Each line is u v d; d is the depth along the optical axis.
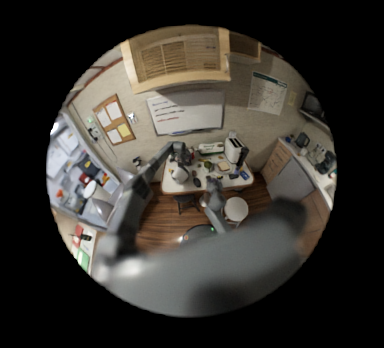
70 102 0.362
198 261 0.074
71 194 1.310
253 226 0.093
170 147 0.633
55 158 0.787
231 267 0.064
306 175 0.581
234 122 0.906
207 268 0.068
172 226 1.249
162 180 0.903
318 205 0.389
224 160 0.975
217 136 1.056
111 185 1.884
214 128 0.957
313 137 0.611
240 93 0.649
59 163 0.915
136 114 0.778
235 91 0.641
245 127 0.943
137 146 1.097
